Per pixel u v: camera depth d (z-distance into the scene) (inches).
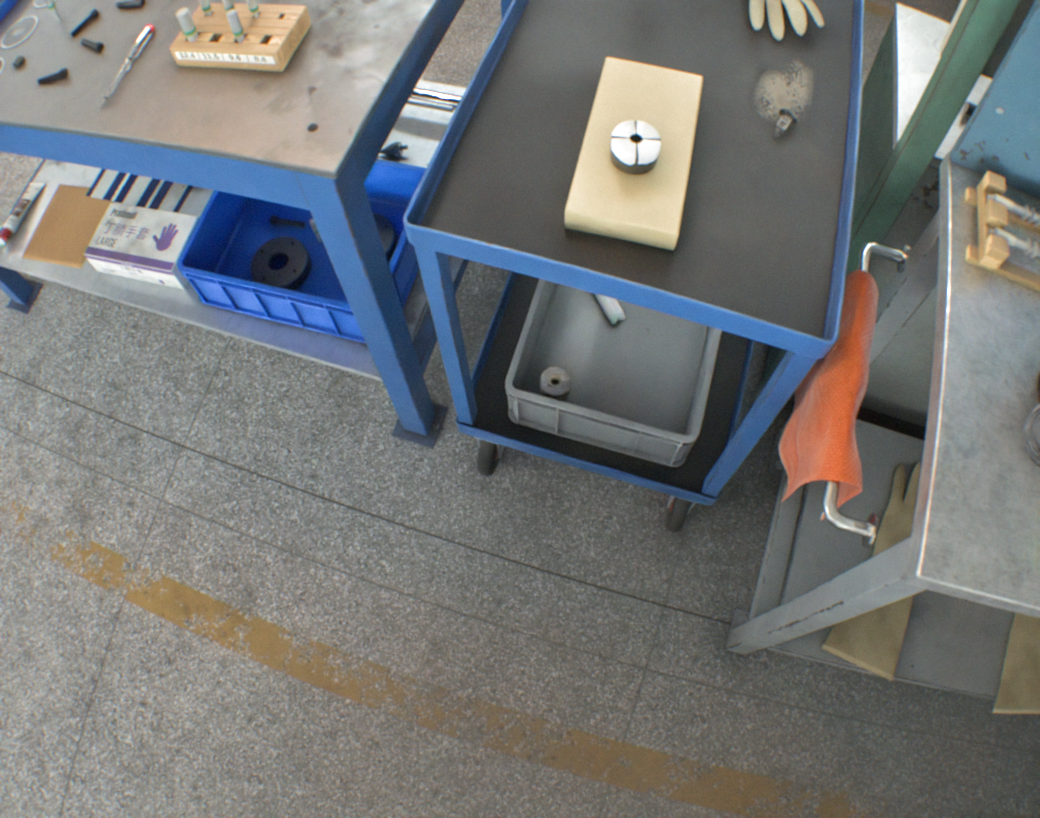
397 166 54.15
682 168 31.45
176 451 60.74
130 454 60.69
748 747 51.99
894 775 50.47
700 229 31.83
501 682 54.23
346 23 32.50
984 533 23.75
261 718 53.19
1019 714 51.32
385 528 58.38
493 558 57.48
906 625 47.92
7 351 64.58
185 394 62.53
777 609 43.50
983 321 26.64
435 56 75.47
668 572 56.85
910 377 51.50
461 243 30.59
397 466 60.09
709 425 52.17
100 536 58.16
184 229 55.69
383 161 54.36
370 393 62.25
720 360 53.83
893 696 52.73
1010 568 23.25
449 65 74.92
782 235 31.72
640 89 33.09
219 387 62.69
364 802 51.03
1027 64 23.00
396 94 35.90
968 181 29.06
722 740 52.27
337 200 33.01
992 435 25.01
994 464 24.62
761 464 59.63
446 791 51.37
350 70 31.32
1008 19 23.14
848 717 52.38
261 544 57.98
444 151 32.73
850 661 47.05
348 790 51.34
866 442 52.65
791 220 32.00
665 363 53.34
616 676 54.22
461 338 41.22
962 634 47.43
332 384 62.59
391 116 36.25
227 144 30.06
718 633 55.12
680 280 30.97
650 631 55.33
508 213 32.21
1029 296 27.05
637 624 55.54
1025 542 23.55
